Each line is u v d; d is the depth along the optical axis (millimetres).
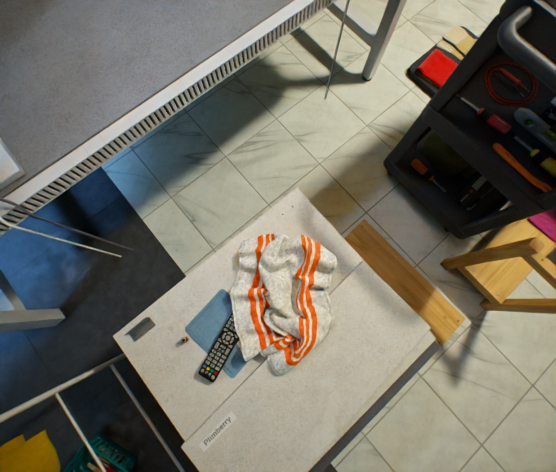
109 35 655
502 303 1093
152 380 804
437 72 1426
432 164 1215
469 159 861
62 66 633
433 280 1236
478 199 1172
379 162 1364
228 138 1383
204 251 1253
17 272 1222
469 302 1217
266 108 1426
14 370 1132
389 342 811
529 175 841
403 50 1518
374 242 1254
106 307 1193
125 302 1198
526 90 920
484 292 1131
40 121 601
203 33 659
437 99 821
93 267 1231
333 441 774
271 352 785
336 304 834
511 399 1131
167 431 1090
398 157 1121
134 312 1189
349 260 890
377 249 1247
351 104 1437
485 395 1133
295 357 753
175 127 1394
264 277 821
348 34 1538
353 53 1510
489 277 1115
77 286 1211
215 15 672
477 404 1125
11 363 1138
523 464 1079
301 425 759
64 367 1137
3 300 979
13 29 655
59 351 1151
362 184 1336
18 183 568
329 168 1353
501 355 1169
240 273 870
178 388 800
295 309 844
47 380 1125
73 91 619
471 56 676
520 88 922
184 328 837
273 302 795
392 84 1468
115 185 1320
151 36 655
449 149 1097
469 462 1078
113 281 1218
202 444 746
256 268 856
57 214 1284
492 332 1189
